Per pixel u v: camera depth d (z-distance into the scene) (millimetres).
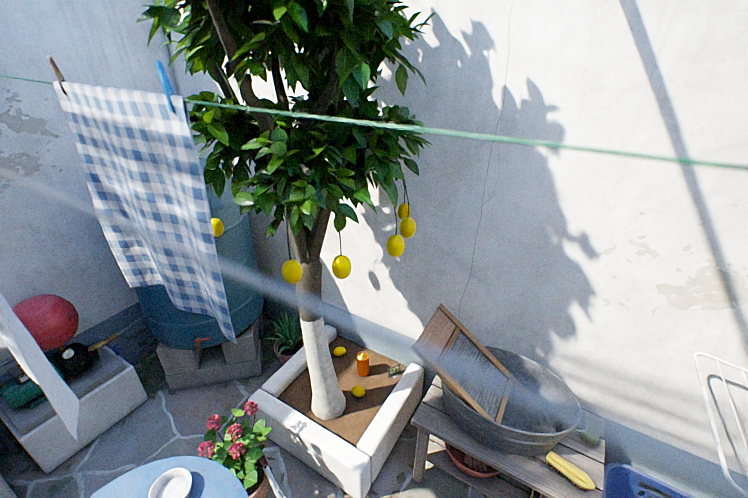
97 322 2044
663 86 984
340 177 959
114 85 1814
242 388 2159
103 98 657
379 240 1771
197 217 646
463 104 1284
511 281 1486
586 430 80
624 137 1079
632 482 1486
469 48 1197
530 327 1533
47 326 1600
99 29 1702
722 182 1005
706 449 1356
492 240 1452
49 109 1622
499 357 1583
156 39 1923
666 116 1008
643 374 1361
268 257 2339
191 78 1987
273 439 1838
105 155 767
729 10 863
